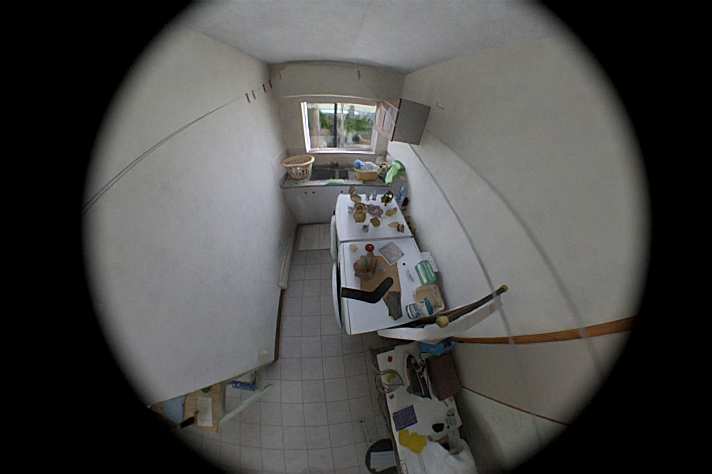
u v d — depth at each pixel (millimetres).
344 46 582
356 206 1168
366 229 1099
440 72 629
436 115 819
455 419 340
